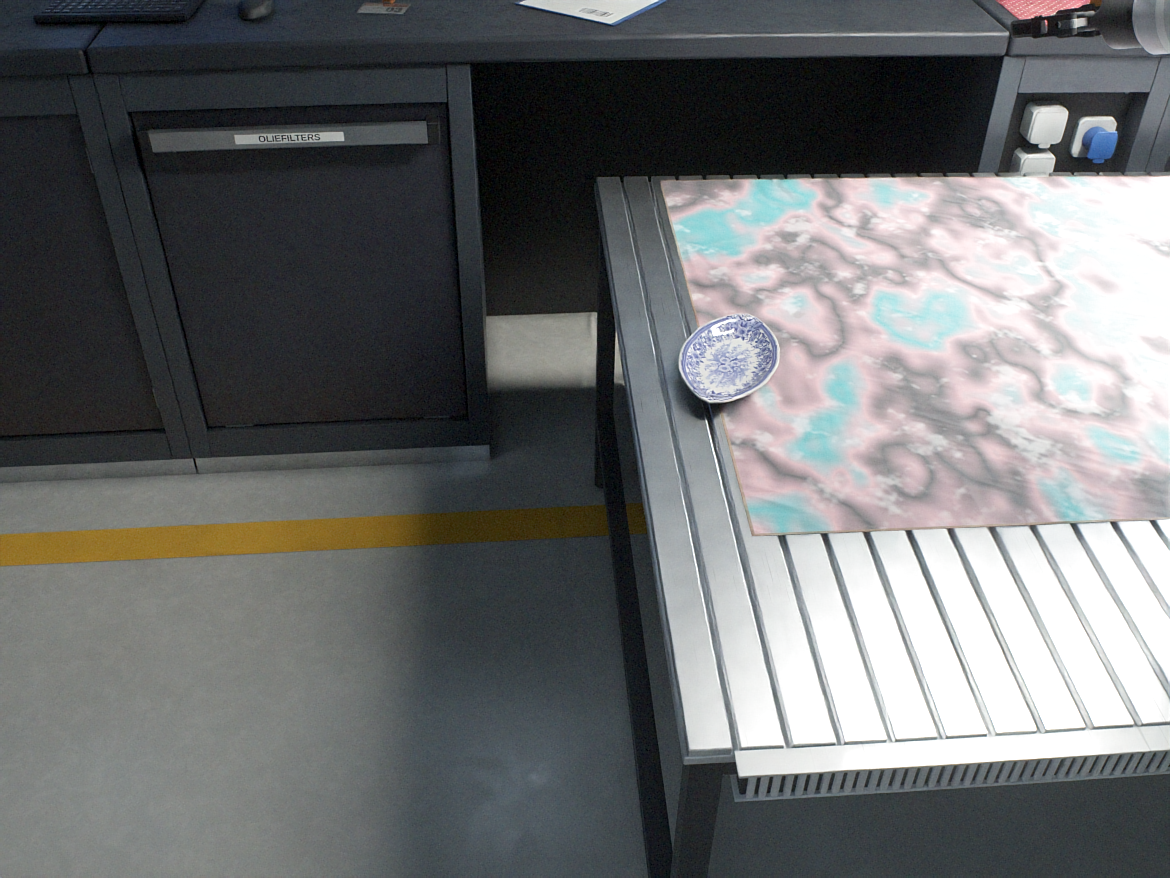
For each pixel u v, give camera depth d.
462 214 2.206
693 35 2.014
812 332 1.695
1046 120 2.199
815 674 1.175
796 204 2.031
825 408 1.543
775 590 1.271
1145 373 1.623
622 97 2.747
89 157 2.059
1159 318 1.745
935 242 1.927
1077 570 1.302
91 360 2.349
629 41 2.008
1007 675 1.177
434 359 2.430
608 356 2.315
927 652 1.201
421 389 2.477
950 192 2.083
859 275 1.833
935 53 2.073
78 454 2.486
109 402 2.420
